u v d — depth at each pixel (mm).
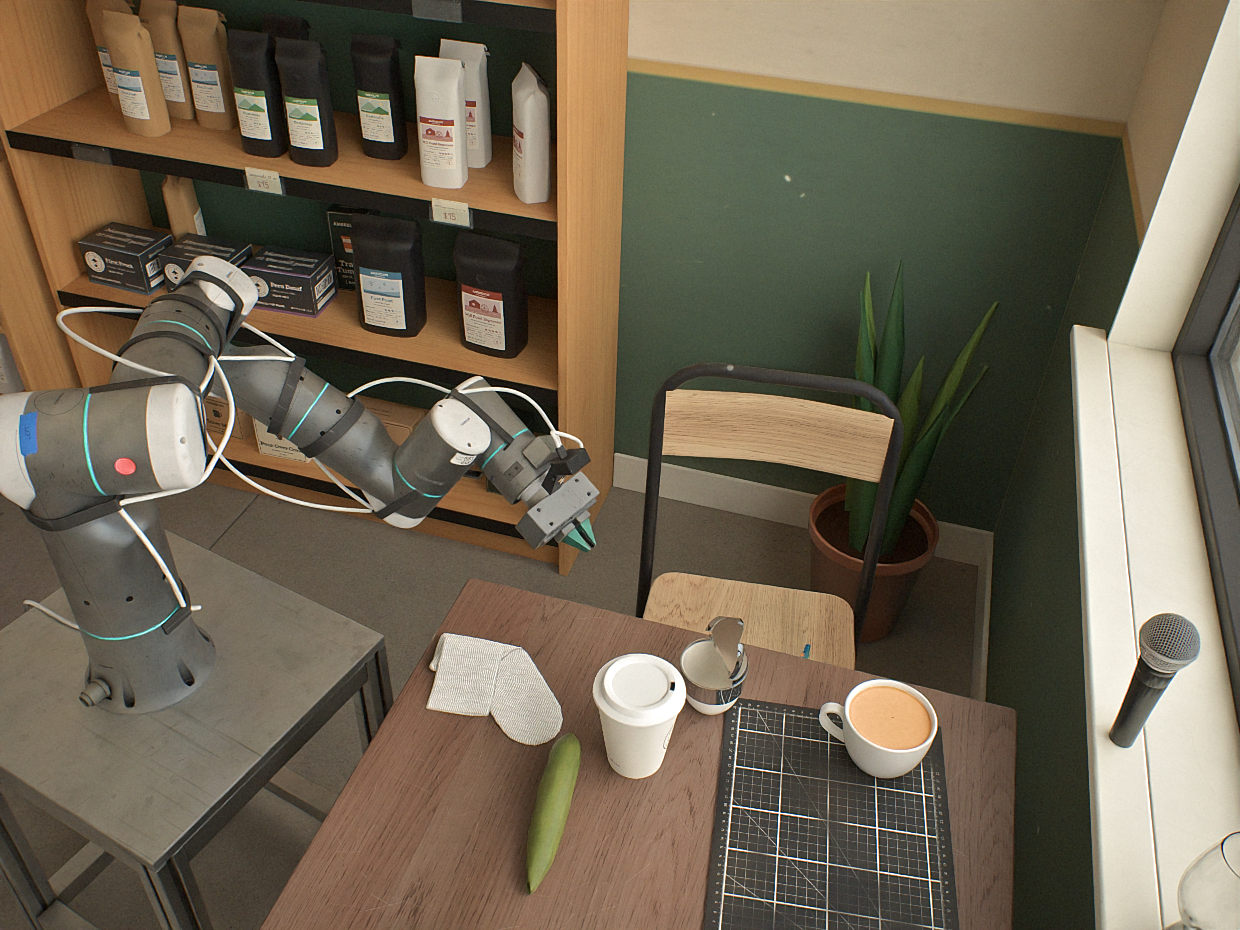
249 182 2063
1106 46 1832
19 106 2193
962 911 1056
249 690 1398
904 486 2074
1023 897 1435
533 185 1969
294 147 2072
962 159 2010
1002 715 1247
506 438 1652
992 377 2250
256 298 1544
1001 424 2308
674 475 2635
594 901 1052
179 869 1248
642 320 2417
